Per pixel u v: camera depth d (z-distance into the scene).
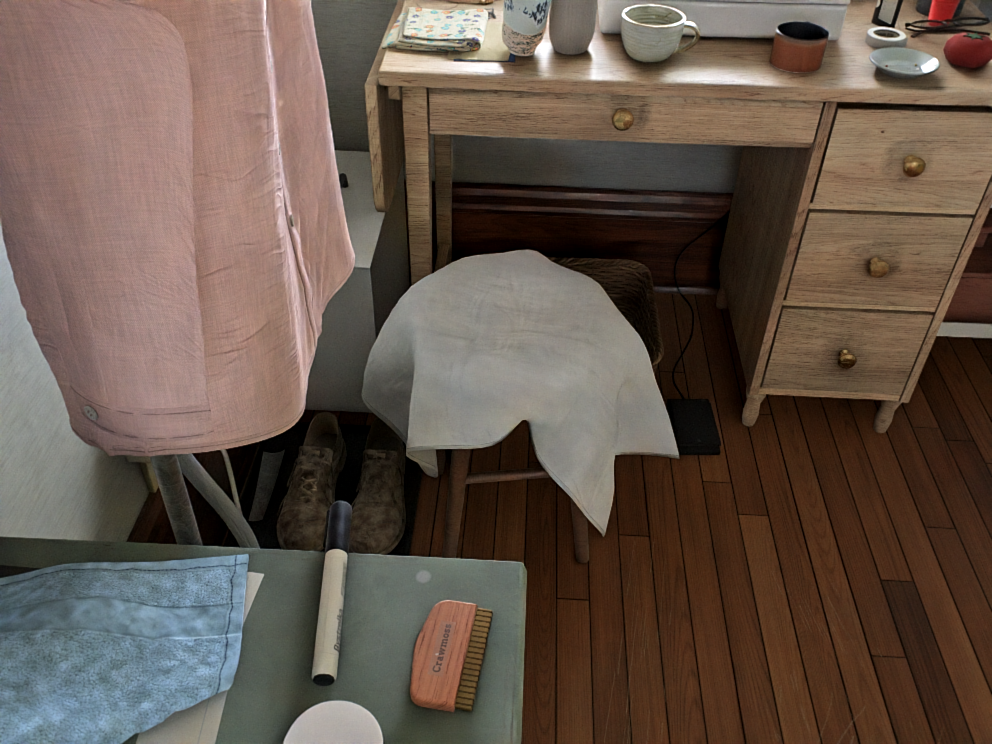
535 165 2.126
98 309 0.576
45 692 0.545
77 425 0.736
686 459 1.855
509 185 2.156
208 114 0.591
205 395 0.619
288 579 0.639
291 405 0.791
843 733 1.414
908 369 1.791
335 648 0.583
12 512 1.031
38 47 0.476
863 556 1.675
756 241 1.856
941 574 1.648
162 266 0.556
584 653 1.510
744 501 1.771
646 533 1.706
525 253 1.552
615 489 1.790
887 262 1.639
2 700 0.525
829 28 1.534
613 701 1.446
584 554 1.632
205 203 0.622
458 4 1.672
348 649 0.597
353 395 1.914
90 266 0.558
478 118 1.506
